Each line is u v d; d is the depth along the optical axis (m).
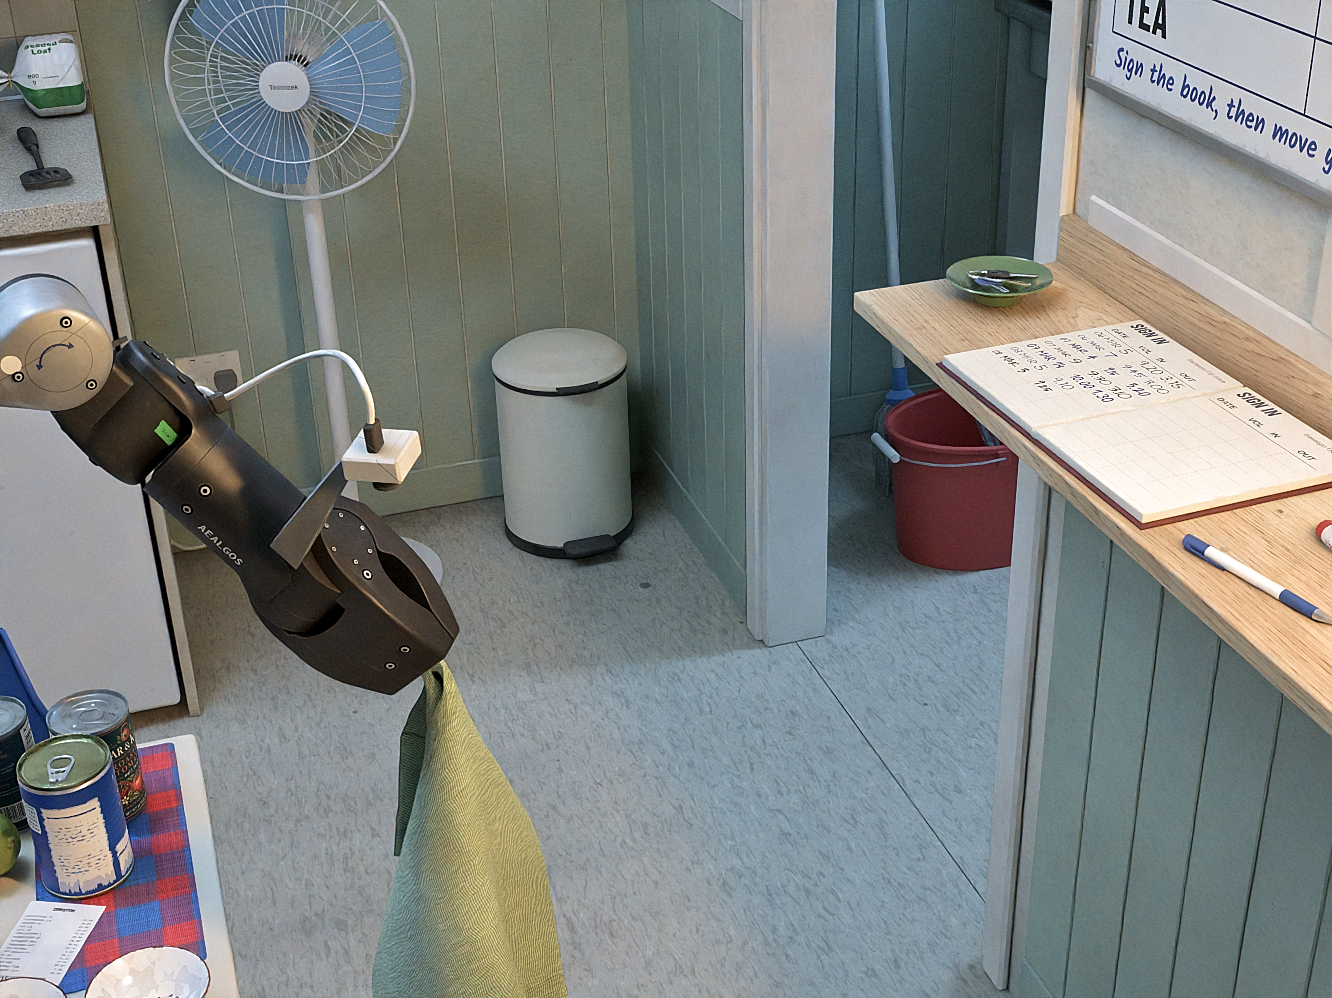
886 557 3.347
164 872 1.476
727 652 3.081
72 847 1.423
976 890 2.531
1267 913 1.718
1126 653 1.894
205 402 1.118
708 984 2.382
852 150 3.502
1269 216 1.534
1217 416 1.509
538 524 3.353
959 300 1.776
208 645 3.148
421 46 3.150
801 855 2.607
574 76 3.260
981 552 3.273
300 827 2.696
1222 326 1.598
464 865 1.223
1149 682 1.859
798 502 2.972
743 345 2.935
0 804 1.503
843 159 3.504
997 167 3.620
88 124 2.828
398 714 2.947
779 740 2.854
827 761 2.802
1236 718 1.712
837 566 3.323
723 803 2.718
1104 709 1.962
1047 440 1.482
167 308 3.219
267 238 3.218
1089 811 2.038
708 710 2.932
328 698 2.994
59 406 1.059
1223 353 1.604
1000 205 3.640
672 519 3.498
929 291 1.799
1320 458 1.437
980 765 2.782
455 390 3.468
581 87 3.274
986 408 1.562
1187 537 1.338
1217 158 1.592
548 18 3.201
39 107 2.836
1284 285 1.531
